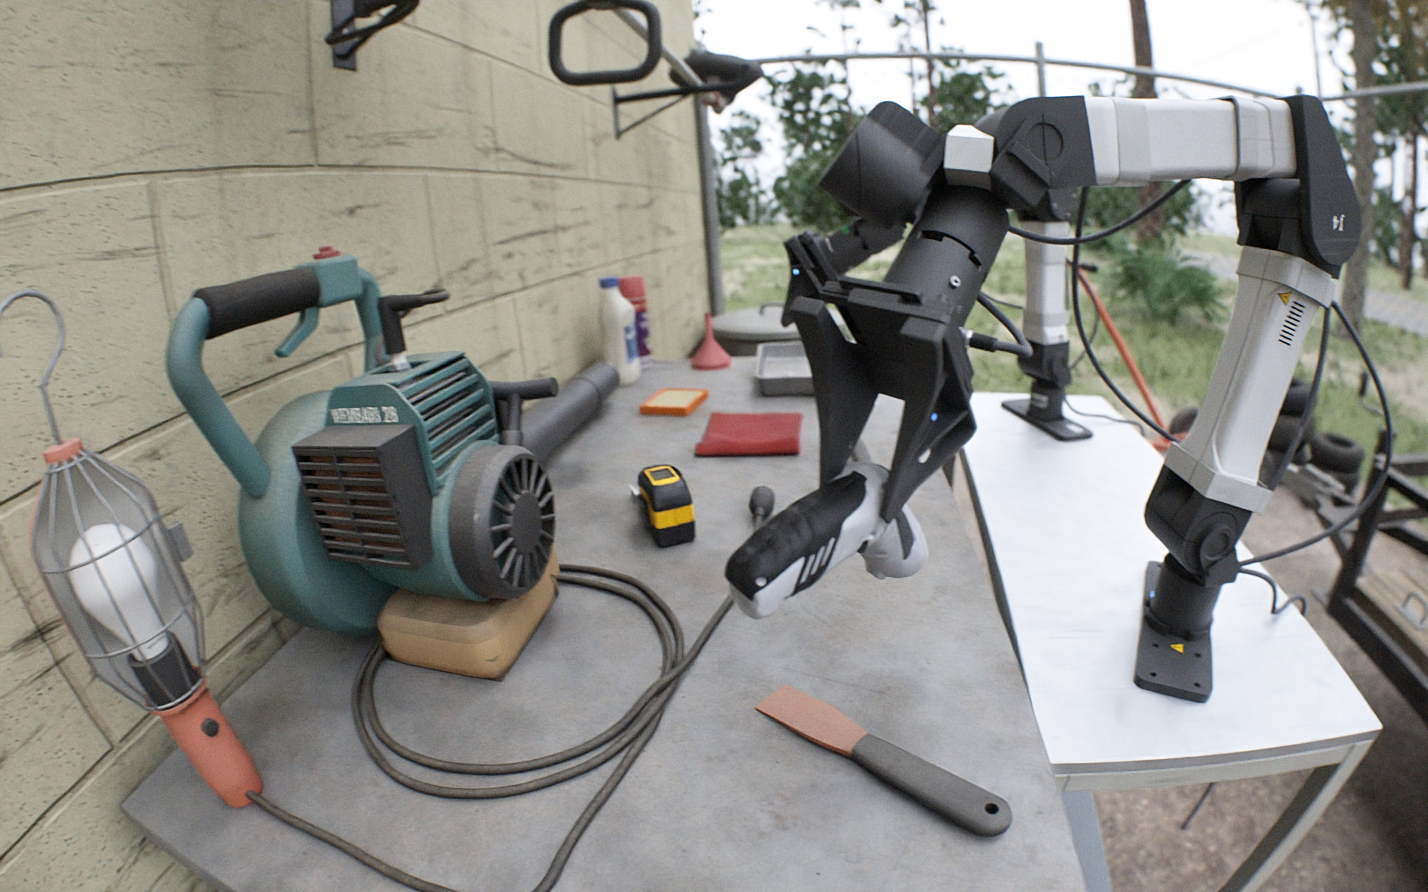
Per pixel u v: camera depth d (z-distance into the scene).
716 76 1.588
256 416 0.460
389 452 0.346
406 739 0.369
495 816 0.312
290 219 0.485
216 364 0.413
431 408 0.410
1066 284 0.854
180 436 0.376
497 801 0.323
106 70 0.256
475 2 0.754
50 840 0.193
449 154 0.748
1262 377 0.331
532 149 0.993
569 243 1.175
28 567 0.233
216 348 0.412
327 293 0.422
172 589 0.288
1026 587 0.535
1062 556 0.575
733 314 2.433
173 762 0.310
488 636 0.421
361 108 0.562
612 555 0.609
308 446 0.347
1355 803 0.667
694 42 2.368
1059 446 0.846
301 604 0.383
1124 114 0.284
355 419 0.381
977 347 0.310
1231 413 0.349
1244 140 0.274
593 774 0.346
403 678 0.432
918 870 0.261
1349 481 1.590
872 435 0.871
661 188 1.867
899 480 0.324
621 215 1.488
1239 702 0.337
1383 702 0.852
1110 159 0.293
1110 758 0.330
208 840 0.255
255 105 0.416
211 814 0.276
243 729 0.358
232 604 0.419
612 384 1.066
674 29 2.007
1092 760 0.333
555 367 1.124
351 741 0.362
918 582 0.520
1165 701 0.363
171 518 0.364
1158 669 0.385
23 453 0.236
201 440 0.398
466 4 0.732
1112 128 0.287
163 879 0.275
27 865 0.167
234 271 0.425
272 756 0.337
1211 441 0.366
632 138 1.559
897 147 0.320
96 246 0.285
